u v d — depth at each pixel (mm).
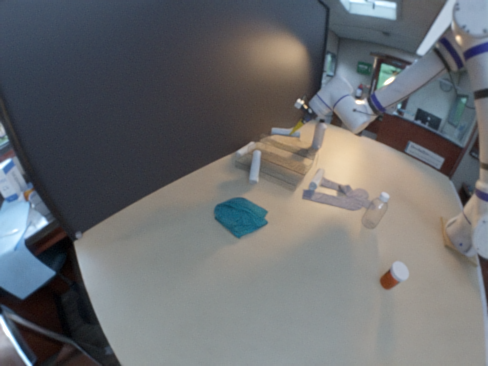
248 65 720
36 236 413
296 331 325
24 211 474
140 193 644
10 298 432
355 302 360
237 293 398
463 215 400
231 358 286
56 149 353
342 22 1751
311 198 661
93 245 479
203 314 357
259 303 379
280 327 334
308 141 1101
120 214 591
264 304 377
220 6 464
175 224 563
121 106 449
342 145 1089
